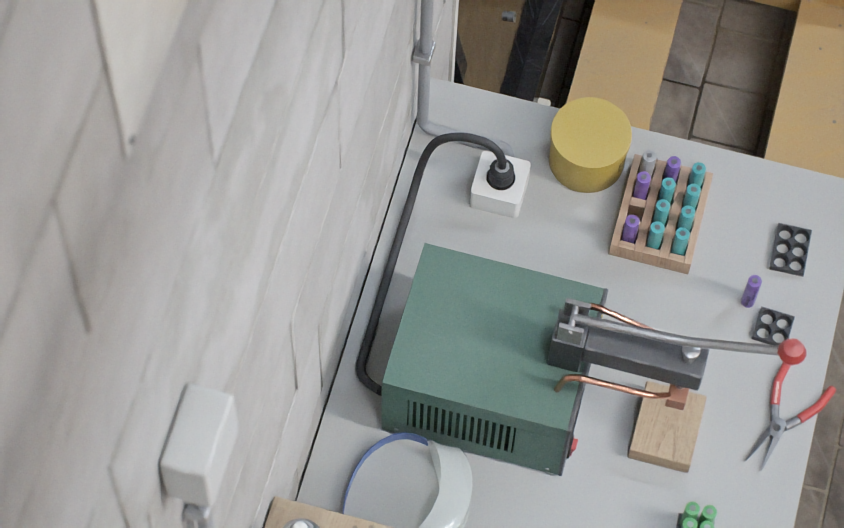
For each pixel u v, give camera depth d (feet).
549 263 9.853
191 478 6.282
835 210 9.995
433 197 9.987
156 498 6.405
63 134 4.502
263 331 7.511
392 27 8.738
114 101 4.801
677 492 9.391
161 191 5.494
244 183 6.526
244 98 6.217
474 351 9.091
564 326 8.743
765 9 13.804
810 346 9.699
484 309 9.175
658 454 9.359
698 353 8.746
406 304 9.179
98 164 4.822
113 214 5.060
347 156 8.403
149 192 5.372
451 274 9.243
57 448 5.111
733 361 9.661
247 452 7.832
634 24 13.408
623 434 9.502
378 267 9.829
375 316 9.681
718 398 9.583
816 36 13.395
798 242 9.884
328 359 9.306
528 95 12.834
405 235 9.901
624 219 9.845
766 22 13.762
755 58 13.648
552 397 9.009
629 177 9.938
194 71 5.521
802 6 13.487
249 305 7.123
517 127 10.153
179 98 5.435
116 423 5.647
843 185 10.052
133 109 4.955
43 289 4.637
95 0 4.446
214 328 6.636
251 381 7.528
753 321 9.747
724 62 13.633
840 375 12.727
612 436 9.497
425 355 9.080
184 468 6.252
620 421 9.528
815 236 9.936
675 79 13.571
